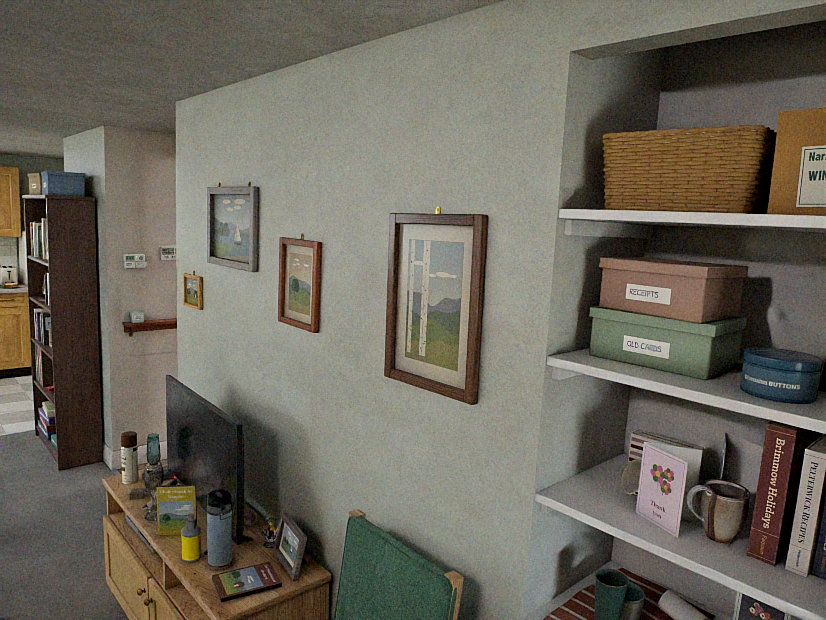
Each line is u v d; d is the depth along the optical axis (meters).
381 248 1.705
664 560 1.557
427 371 1.584
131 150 3.759
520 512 1.388
